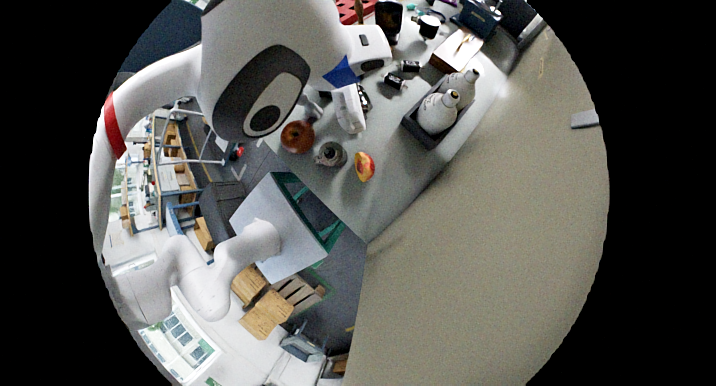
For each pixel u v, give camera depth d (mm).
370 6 260
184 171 1459
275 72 76
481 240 98
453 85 208
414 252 184
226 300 217
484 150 191
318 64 113
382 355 77
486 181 143
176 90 68
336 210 395
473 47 212
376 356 80
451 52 237
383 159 358
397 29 251
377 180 366
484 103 277
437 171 334
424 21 200
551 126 51
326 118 372
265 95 87
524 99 116
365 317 143
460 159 266
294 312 1339
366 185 373
